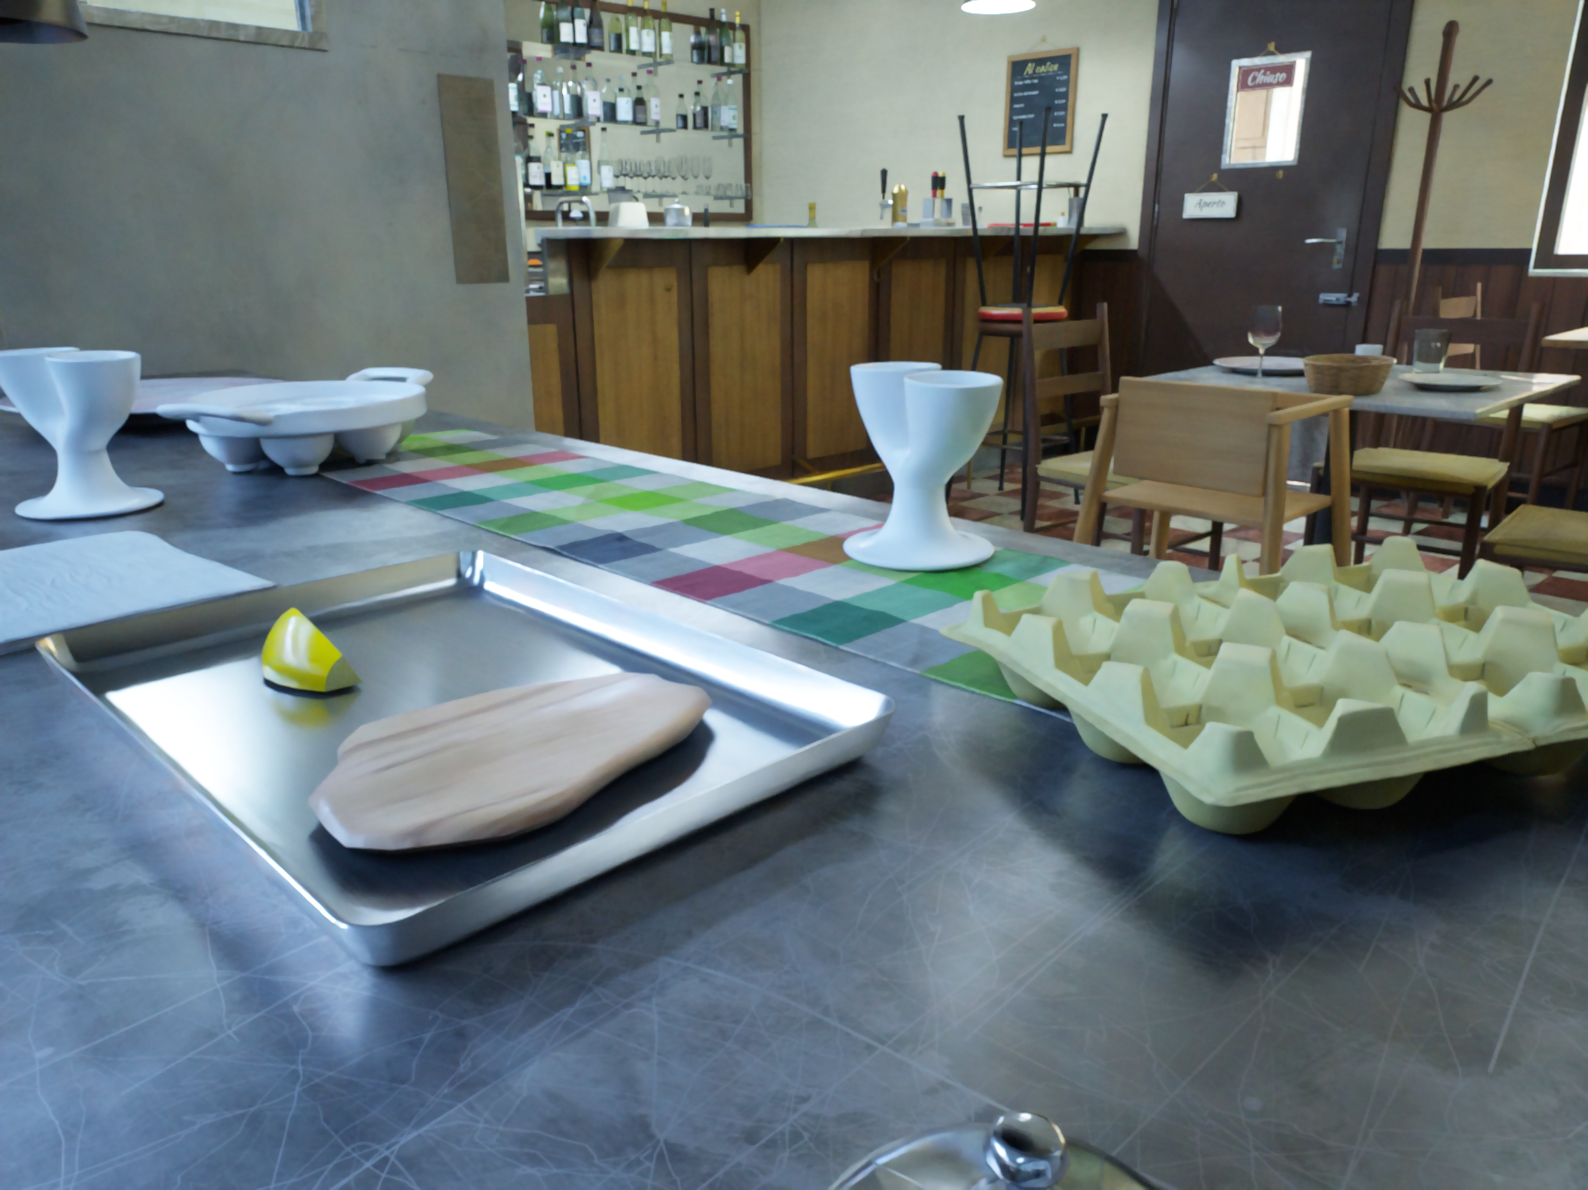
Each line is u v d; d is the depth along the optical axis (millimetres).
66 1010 279
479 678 479
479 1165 231
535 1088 252
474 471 905
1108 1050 263
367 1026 272
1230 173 5070
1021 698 447
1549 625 407
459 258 1924
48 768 406
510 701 433
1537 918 313
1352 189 4736
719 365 4186
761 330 4293
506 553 675
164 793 386
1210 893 324
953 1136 182
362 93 1764
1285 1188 225
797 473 4591
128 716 444
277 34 1663
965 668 489
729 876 334
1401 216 4630
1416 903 320
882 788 386
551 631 535
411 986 286
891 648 513
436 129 1854
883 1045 264
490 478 878
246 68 1648
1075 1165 174
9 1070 260
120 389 746
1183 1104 247
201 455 980
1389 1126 241
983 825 362
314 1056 262
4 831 363
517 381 2047
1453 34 4166
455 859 340
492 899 298
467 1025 272
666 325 3983
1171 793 356
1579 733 358
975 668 489
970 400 586
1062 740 422
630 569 637
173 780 366
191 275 1652
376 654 507
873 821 364
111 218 1571
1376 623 460
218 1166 232
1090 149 5514
